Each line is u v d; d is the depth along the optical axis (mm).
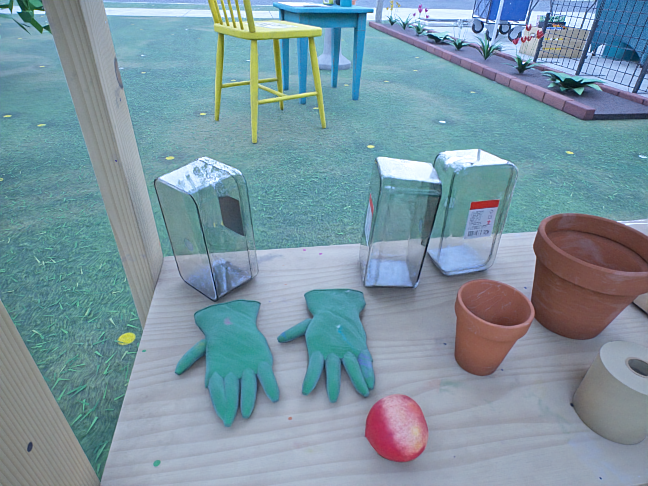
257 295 650
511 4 4945
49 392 328
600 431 462
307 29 1766
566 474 428
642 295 641
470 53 4047
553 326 593
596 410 459
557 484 419
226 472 419
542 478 423
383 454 410
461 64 3607
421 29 5120
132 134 595
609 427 453
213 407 481
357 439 453
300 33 1750
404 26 5550
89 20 462
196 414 473
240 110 2273
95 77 479
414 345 571
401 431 402
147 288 656
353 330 562
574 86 2695
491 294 535
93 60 470
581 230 621
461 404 494
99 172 541
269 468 424
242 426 462
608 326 614
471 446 450
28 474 293
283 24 1885
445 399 499
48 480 318
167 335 573
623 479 425
